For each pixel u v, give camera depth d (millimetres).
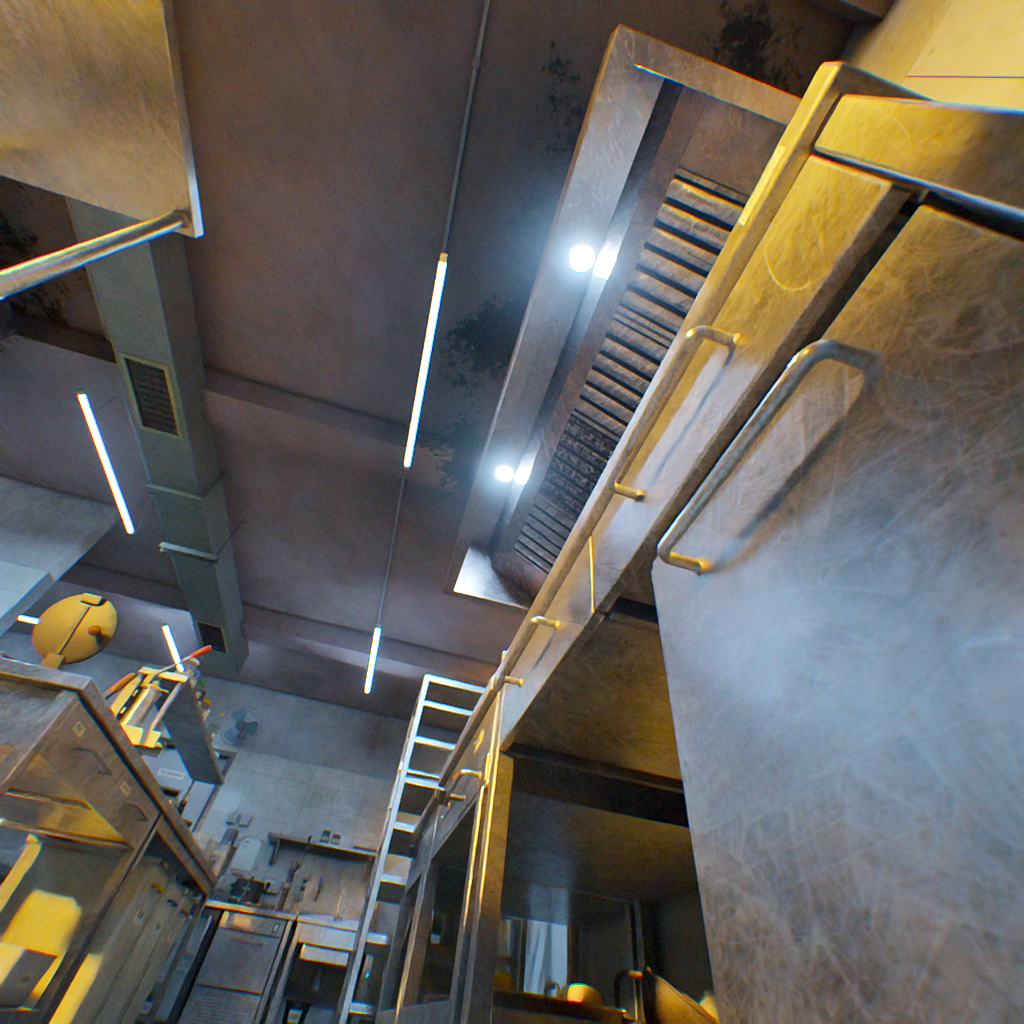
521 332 2021
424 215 2324
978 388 234
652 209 1754
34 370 2875
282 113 2117
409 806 2423
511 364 2135
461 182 2220
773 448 379
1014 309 228
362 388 2983
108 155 1090
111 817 1709
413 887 1721
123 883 1947
